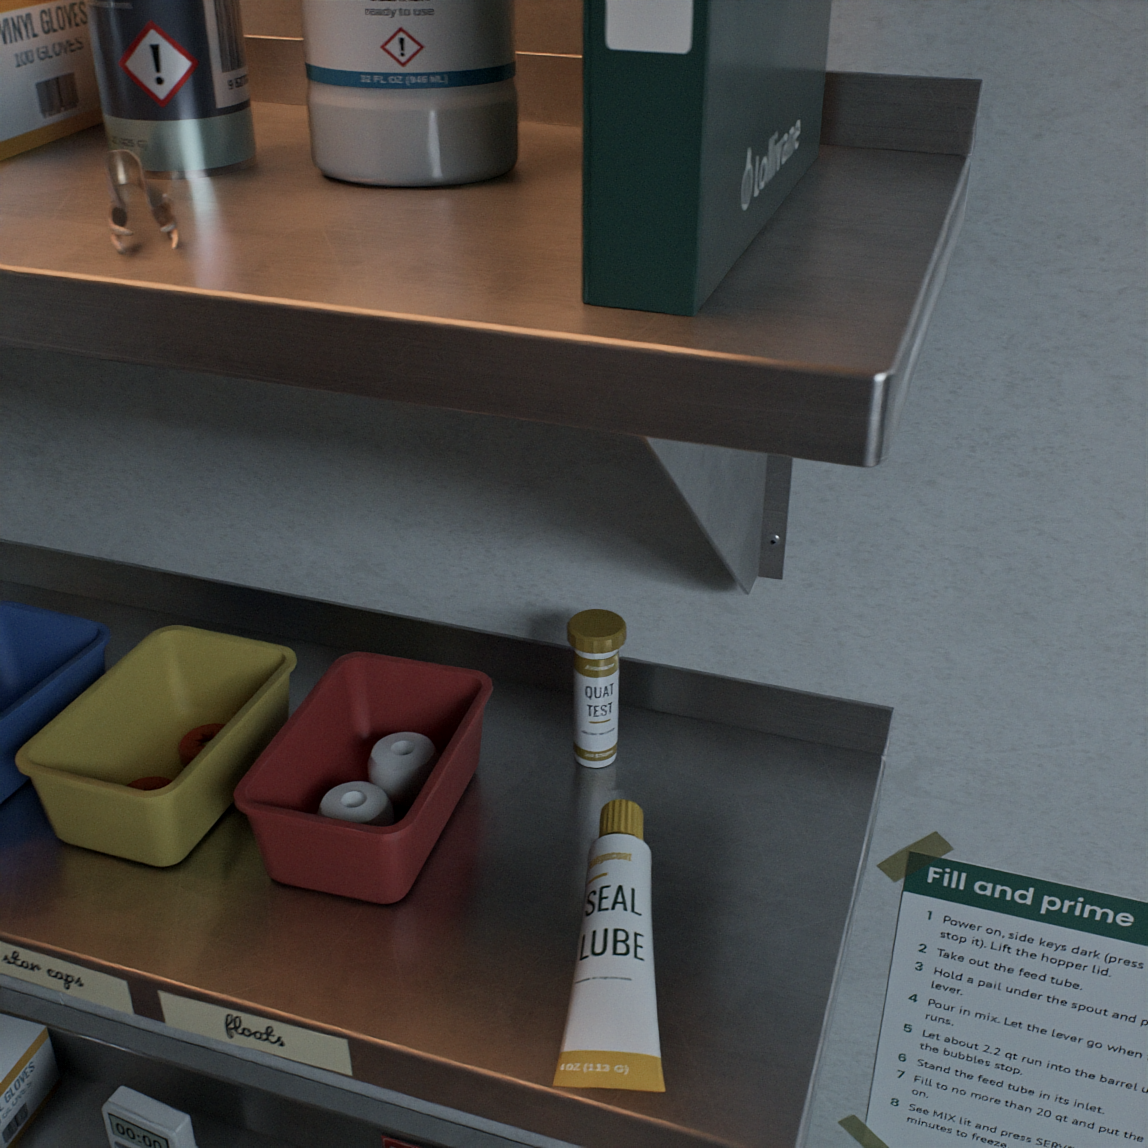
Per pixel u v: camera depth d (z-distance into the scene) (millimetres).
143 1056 1193
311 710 767
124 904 711
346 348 460
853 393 409
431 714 811
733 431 428
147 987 672
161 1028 1215
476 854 746
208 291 469
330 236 526
